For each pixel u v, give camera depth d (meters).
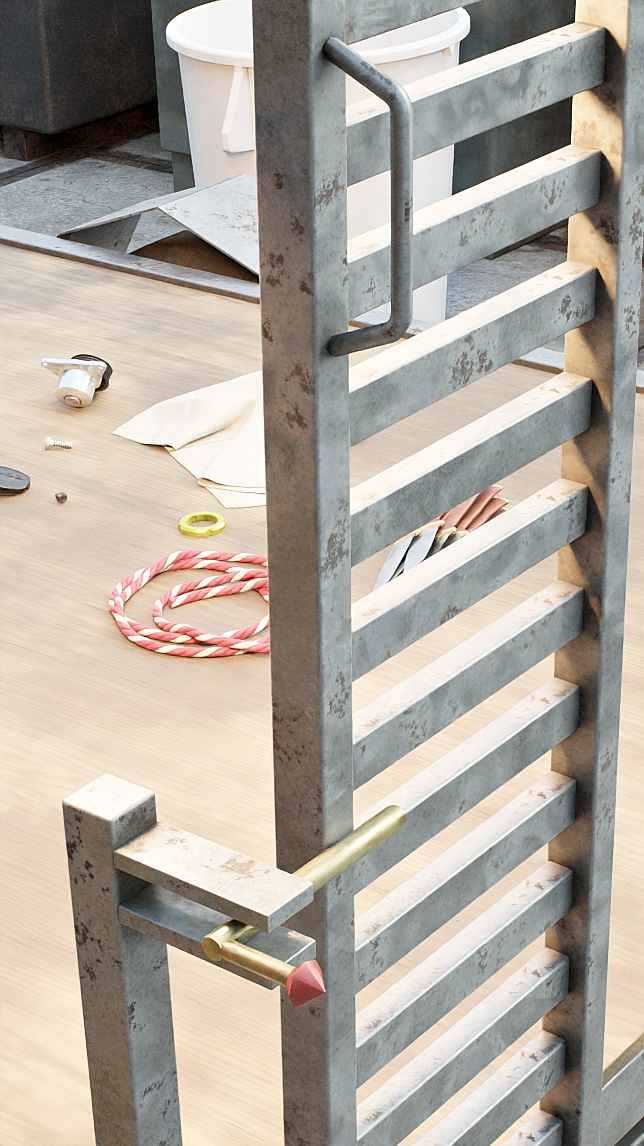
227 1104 1.875
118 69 6.208
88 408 3.220
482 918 1.636
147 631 2.597
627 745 2.355
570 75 1.399
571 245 1.491
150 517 2.890
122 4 6.160
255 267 3.635
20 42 6.019
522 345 1.439
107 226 3.971
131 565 2.770
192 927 1.353
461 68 1.335
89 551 2.809
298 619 1.331
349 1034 1.471
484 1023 1.653
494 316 1.408
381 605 1.405
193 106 4.340
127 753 2.377
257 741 2.389
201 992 2.010
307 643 1.334
